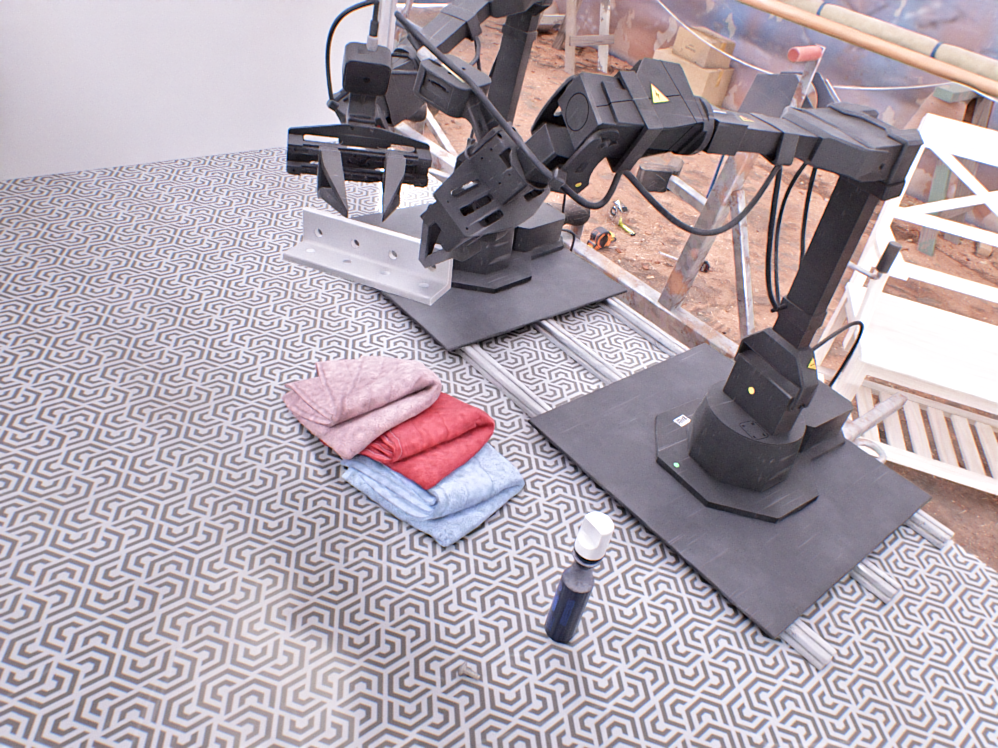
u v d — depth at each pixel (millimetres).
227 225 1311
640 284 2304
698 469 982
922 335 2171
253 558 800
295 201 1422
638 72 595
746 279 2018
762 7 4218
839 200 814
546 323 1214
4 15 1171
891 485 1043
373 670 727
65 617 712
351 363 1027
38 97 1260
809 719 770
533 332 1225
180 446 902
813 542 930
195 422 937
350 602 780
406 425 911
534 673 755
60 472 841
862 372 2073
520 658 765
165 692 675
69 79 1275
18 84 1232
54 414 905
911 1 4214
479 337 1140
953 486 2409
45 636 695
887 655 850
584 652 783
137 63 1328
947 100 3497
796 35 4717
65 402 923
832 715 778
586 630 805
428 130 3938
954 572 972
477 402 1064
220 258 1228
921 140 725
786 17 4142
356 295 1216
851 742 759
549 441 994
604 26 5274
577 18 5889
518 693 735
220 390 989
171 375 994
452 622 783
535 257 1359
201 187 1399
